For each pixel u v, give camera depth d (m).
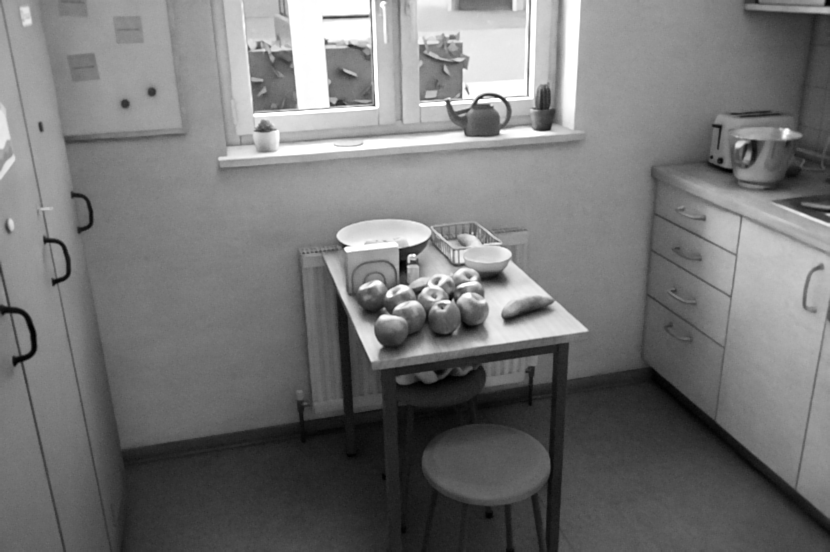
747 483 2.523
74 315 1.930
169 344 2.618
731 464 2.622
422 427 2.880
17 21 1.688
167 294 2.558
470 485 1.804
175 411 2.706
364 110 2.660
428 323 1.890
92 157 2.356
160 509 2.466
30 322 1.356
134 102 2.322
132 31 2.255
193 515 2.434
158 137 2.385
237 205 2.519
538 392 3.065
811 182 2.590
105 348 2.566
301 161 2.485
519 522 2.368
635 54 2.700
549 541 2.147
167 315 2.582
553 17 2.745
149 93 2.308
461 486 1.806
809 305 2.179
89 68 2.259
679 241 2.773
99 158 2.362
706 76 2.800
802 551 2.223
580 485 2.533
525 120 2.848
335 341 2.663
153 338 2.597
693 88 2.803
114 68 2.276
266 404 2.788
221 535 2.343
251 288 2.626
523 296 1.997
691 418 2.897
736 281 2.484
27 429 1.412
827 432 2.166
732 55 2.799
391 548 2.013
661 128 2.824
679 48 2.735
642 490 2.501
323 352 2.668
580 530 2.328
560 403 1.995
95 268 2.470
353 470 2.638
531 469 1.854
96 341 2.185
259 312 2.663
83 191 2.382
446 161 2.653
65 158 2.041
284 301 2.673
